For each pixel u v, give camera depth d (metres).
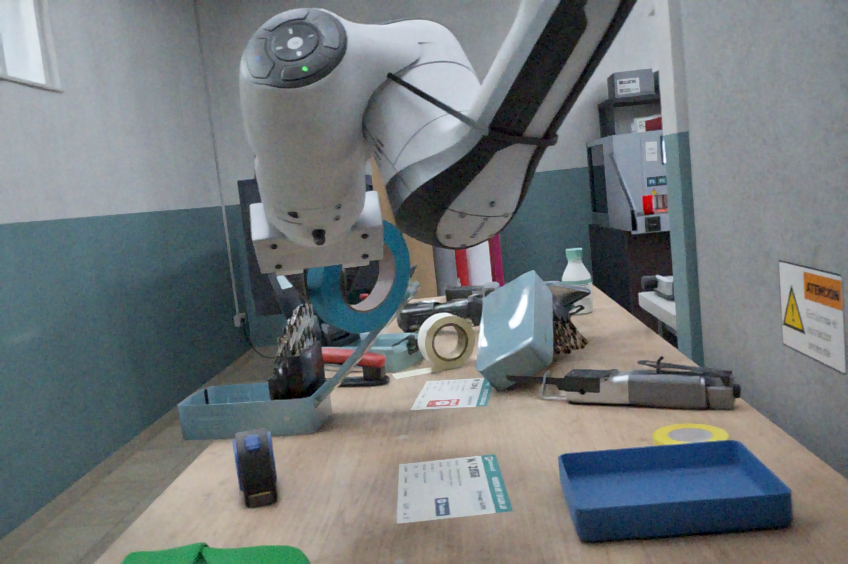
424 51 0.542
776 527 0.593
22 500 2.923
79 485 3.323
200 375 4.895
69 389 3.332
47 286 3.240
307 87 0.487
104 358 3.669
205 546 0.649
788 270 0.849
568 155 5.739
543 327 1.071
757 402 0.988
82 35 3.771
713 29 1.014
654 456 0.715
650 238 3.829
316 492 0.772
